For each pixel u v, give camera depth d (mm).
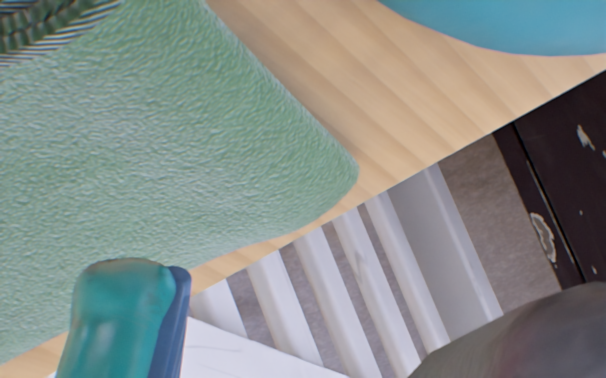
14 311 433
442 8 351
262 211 423
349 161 433
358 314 2549
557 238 1258
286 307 917
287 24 375
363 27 389
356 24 386
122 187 391
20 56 318
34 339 457
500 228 2443
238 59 361
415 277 1196
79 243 412
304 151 409
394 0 348
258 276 916
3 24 315
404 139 452
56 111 347
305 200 429
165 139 372
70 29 314
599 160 1256
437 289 1225
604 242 1244
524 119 1283
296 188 421
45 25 314
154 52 337
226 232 432
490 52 424
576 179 1260
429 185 1241
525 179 1275
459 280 1220
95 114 352
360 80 412
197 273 481
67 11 313
